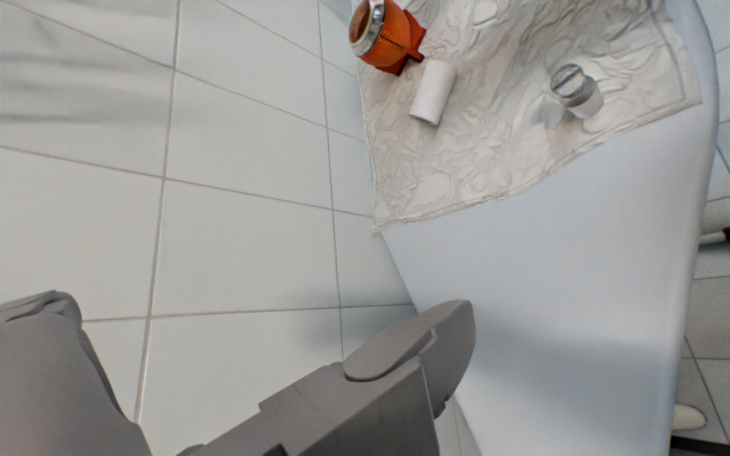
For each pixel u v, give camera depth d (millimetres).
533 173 346
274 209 568
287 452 58
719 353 825
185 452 68
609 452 273
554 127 335
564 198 320
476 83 417
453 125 439
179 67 530
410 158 496
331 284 600
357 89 826
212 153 523
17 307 107
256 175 564
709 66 257
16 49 404
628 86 291
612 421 273
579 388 293
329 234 631
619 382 272
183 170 486
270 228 552
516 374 337
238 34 629
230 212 514
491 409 353
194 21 574
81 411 51
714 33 903
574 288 305
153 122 478
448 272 418
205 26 585
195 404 412
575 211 312
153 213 443
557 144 330
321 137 693
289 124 646
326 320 571
